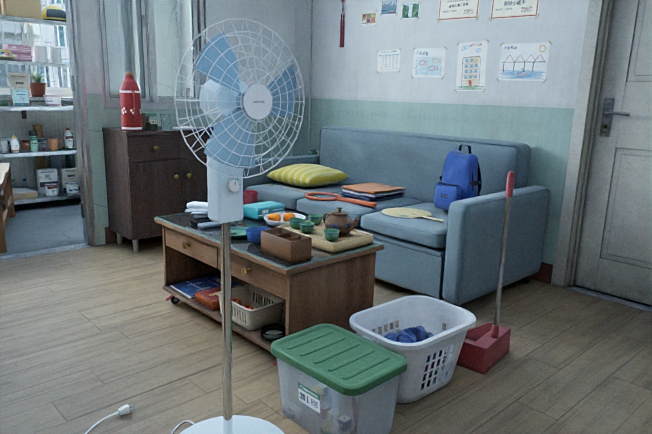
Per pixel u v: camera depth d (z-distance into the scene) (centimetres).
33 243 379.2
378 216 301.3
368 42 402.2
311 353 178.4
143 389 200.6
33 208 484.3
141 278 315.7
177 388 201.7
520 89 322.4
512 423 186.1
